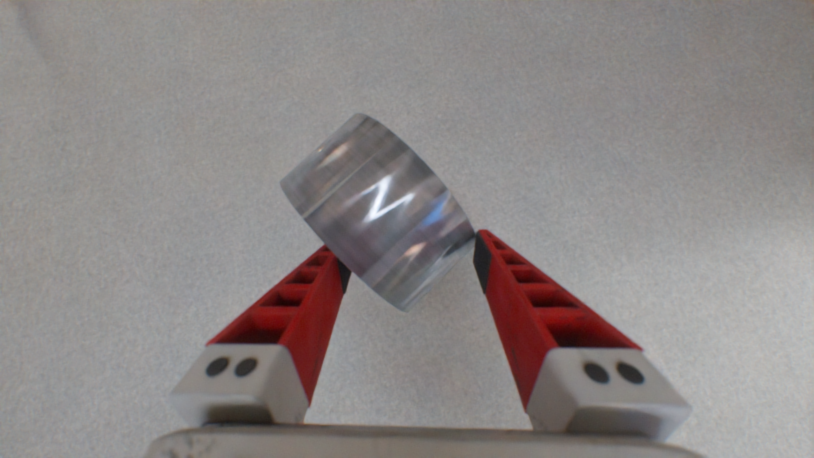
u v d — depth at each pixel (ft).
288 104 1.039
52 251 0.941
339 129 0.395
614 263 0.907
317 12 1.120
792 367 0.839
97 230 0.954
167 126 1.028
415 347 0.865
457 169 0.979
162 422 0.834
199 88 1.058
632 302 0.882
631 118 1.008
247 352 0.199
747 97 1.018
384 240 0.323
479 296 0.893
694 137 0.990
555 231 0.931
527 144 0.994
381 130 0.340
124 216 0.962
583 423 0.169
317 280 0.284
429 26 1.099
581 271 0.904
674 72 1.043
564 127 1.005
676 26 1.083
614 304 0.882
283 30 1.105
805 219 0.927
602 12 1.100
